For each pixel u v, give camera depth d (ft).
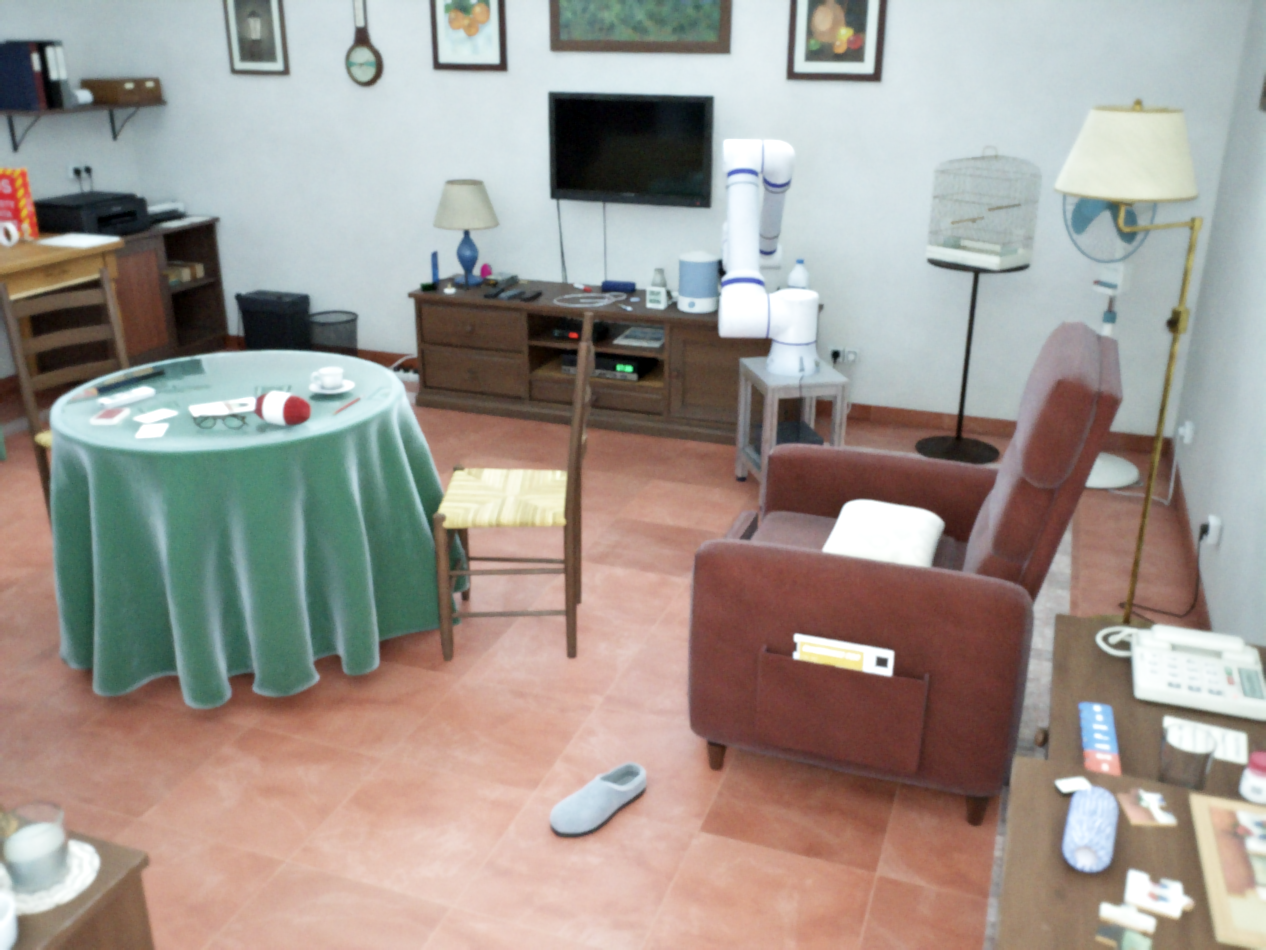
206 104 19.580
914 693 8.072
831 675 8.249
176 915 7.715
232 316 20.877
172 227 19.173
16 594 12.004
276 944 7.478
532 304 16.672
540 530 13.594
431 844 8.395
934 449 16.090
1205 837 4.848
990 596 7.894
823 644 8.201
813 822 8.652
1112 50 14.739
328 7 18.226
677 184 16.800
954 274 16.327
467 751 9.468
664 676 10.573
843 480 10.304
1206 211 14.984
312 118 18.980
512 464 15.616
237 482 9.322
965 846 8.409
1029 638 7.966
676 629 11.394
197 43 19.246
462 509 10.535
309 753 9.429
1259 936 4.322
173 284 19.963
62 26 18.617
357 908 7.786
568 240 18.156
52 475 9.791
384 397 10.500
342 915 7.724
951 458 15.807
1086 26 14.749
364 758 9.370
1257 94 12.615
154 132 20.127
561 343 16.837
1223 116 14.565
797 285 15.582
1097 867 4.644
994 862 8.251
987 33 15.163
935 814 8.748
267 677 9.782
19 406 17.828
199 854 8.280
